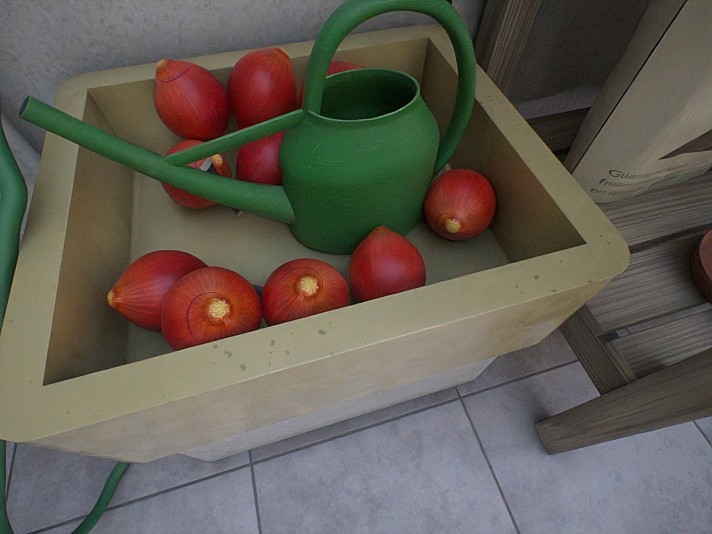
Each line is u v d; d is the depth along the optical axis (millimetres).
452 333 264
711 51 328
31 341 234
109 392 218
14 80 395
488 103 368
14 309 246
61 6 357
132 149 265
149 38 399
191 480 539
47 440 211
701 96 358
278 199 346
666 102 372
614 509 523
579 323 446
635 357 387
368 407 550
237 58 409
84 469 546
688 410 324
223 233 405
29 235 278
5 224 262
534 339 355
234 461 553
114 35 388
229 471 547
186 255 321
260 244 397
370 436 572
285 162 315
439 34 439
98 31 381
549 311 289
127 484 536
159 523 512
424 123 313
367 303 250
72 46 385
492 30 455
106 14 372
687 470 550
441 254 392
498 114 359
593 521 516
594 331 416
